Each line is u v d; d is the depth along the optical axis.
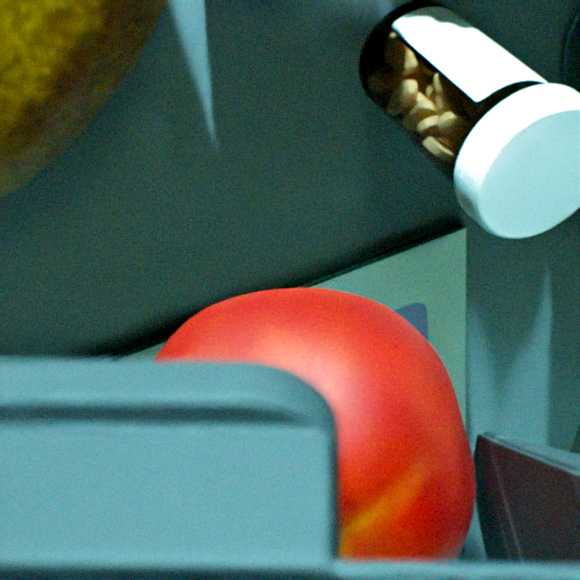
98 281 0.328
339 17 0.298
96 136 0.291
